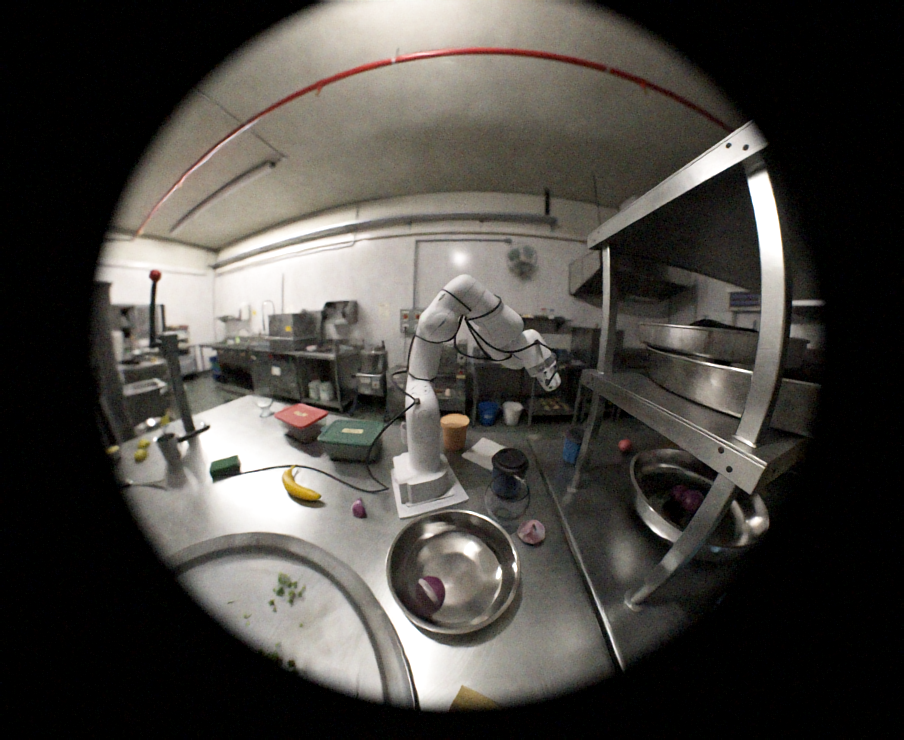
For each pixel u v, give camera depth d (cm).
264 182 172.6
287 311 312.9
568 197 248.4
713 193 12.3
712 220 17.0
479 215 255.2
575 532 32.9
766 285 8.1
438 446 44.0
